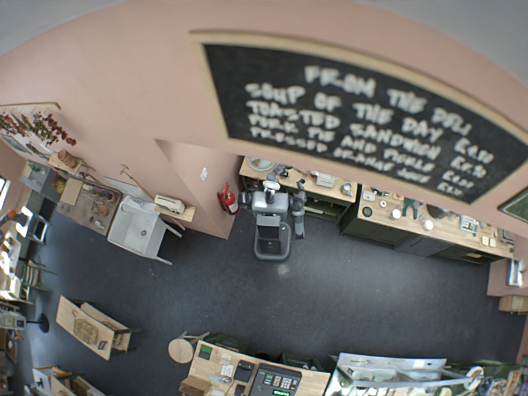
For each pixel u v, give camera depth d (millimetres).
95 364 2874
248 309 3183
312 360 2782
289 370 2039
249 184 3311
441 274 3100
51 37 642
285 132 971
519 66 234
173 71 811
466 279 3005
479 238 2365
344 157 1000
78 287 3352
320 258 3361
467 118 558
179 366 2914
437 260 3183
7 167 3109
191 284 3336
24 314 3129
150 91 948
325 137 923
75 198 2918
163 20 590
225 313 3178
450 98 523
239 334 3067
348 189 2649
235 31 593
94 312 2904
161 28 622
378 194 2617
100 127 1380
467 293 2920
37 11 249
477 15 159
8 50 657
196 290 3304
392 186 1097
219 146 1244
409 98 609
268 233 2357
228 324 3122
